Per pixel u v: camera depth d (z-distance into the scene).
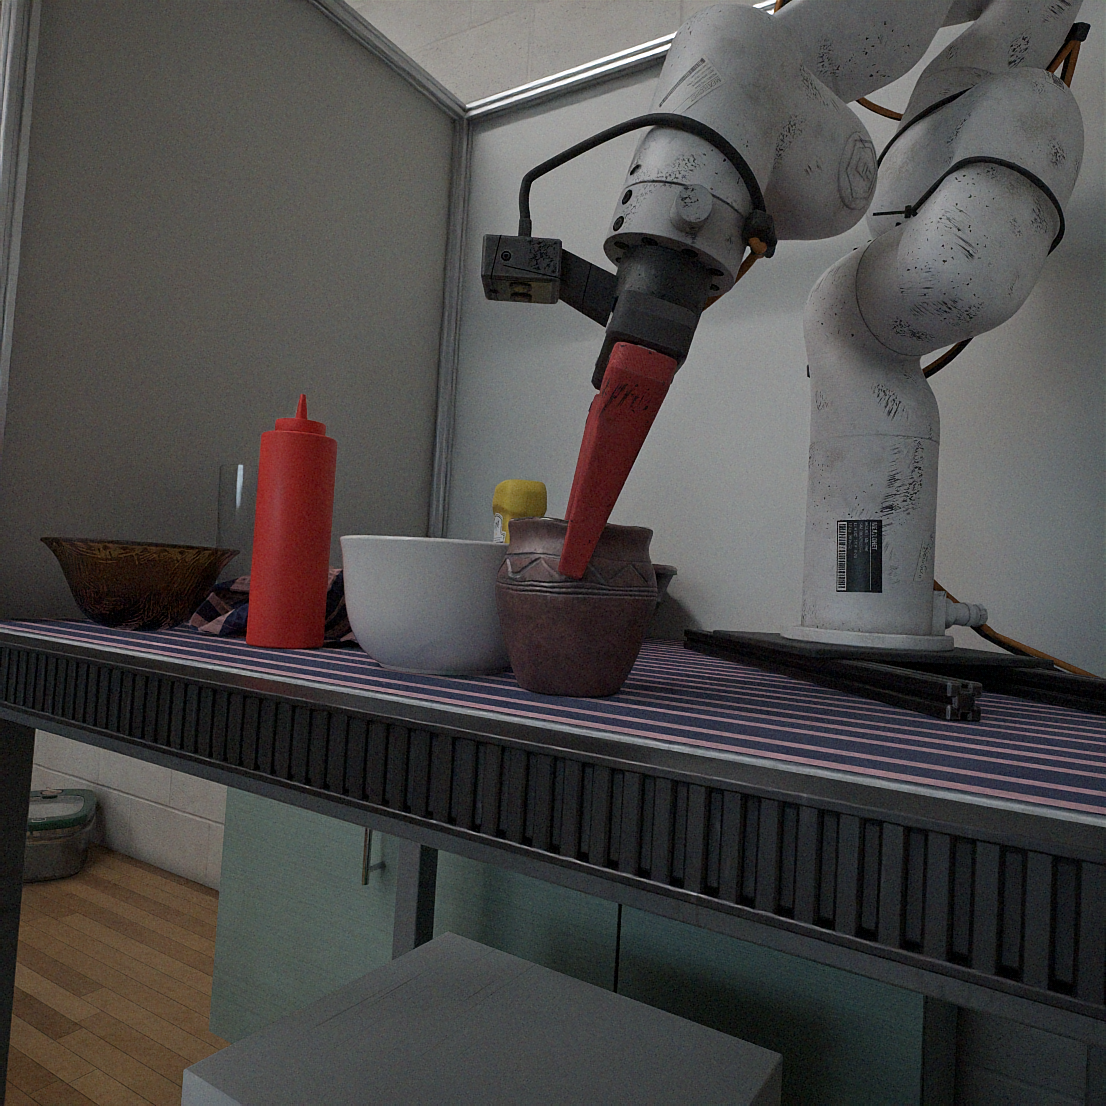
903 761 0.300
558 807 0.306
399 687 0.416
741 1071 0.712
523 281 0.423
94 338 0.748
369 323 1.042
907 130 0.634
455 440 1.159
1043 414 0.768
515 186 1.130
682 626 0.952
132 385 0.780
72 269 0.730
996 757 0.319
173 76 0.806
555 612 0.401
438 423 1.153
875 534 0.582
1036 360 0.774
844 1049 0.909
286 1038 0.721
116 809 2.653
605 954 1.068
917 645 0.564
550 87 1.084
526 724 0.348
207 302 0.846
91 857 2.569
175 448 0.820
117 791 2.656
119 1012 1.704
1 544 0.688
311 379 0.965
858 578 0.585
